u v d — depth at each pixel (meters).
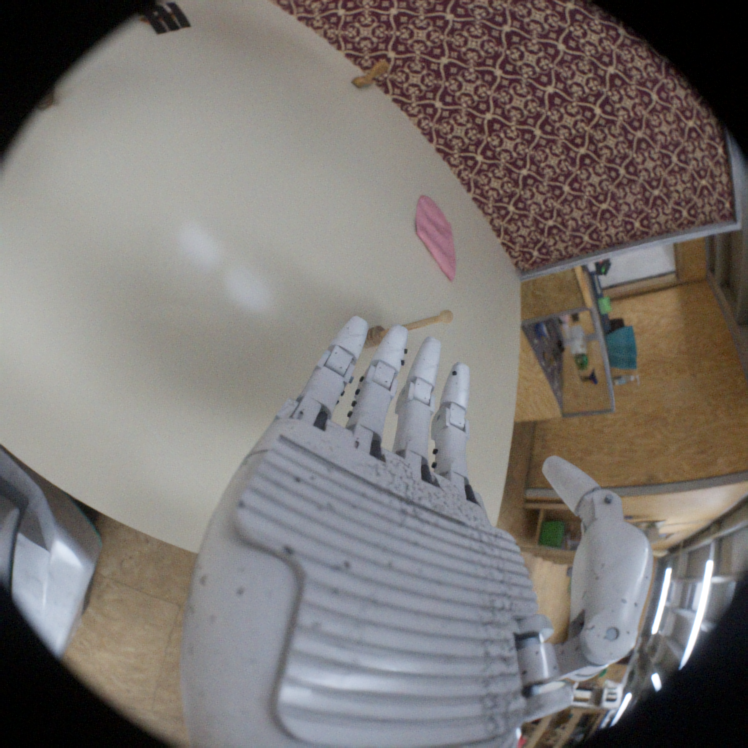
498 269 0.685
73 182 0.127
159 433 0.179
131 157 0.164
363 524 0.053
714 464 1.274
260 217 0.259
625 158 0.392
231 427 0.219
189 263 0.208
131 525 0.148
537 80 0.346
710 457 1.334
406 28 0.327
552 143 0.455
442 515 0.067
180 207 0.202
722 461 1.217
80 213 0.137
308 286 0.290
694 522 1.951
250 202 0.252
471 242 0.594
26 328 0.110
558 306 1.043
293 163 0.293
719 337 1.622
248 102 0.252
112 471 0.148
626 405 2.227
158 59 0.158
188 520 0.180
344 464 0.066
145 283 0.181
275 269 0.266
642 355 2.310
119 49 0.114
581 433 2.449
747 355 1.212
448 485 0.095
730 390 1.372
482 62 0.356
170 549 0.664
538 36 0.256
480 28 0.287
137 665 0.421
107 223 0.156
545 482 2.447
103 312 0.156
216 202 0.227
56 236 0.124
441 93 0.448
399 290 0.389
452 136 0.532
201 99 0.208
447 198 0.556
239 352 0.233
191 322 0.206
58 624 0.177
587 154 0.436
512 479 2.337
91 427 0.143
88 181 0.138
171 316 0.195
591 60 0.247
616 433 2.176
